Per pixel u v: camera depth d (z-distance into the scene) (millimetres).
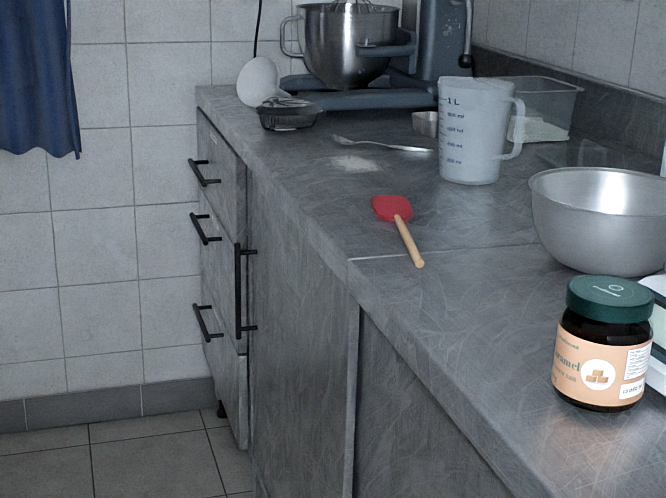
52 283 2202
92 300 2248
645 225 941
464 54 1825
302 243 1349
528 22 1976
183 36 2089
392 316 910
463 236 1132
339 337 1197
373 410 1144
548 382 772
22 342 2231
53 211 2141
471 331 866
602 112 1690
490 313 908
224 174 1809
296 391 1464
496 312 910
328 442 1295
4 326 2203
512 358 814
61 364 2282
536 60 1956
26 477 2120
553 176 1099
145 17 2049
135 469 2165
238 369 1836
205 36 2104
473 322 886
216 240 1897
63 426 2336
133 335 2313
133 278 2260
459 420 767
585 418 716
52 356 2267
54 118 1982
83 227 2176
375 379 1126
